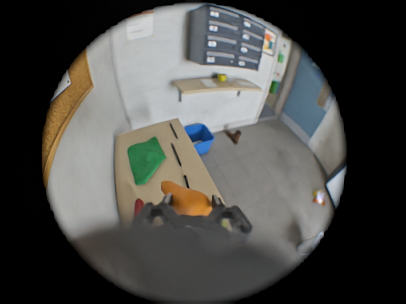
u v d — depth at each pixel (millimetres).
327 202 1029
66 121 164
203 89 882
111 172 452
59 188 120
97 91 391
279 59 2320
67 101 163
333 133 1106
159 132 642
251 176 1402
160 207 156
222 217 162
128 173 484
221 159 1543
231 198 1234
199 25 496
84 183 227
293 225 957
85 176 242
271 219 1055
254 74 1229
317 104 1233
